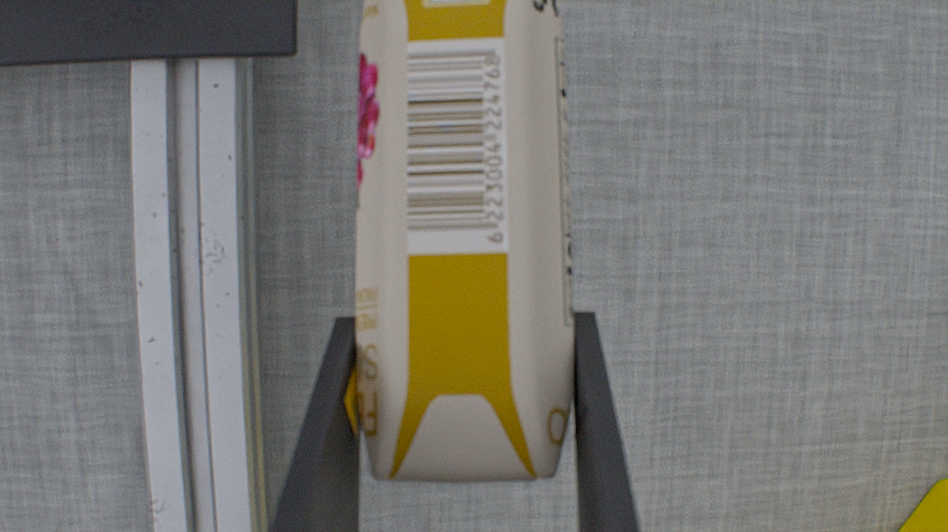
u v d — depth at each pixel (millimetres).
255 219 253
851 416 286
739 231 274
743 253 275
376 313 166
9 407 263
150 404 236
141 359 234
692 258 274
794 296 278
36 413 264
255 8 218
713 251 274
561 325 166
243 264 234
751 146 271
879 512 292
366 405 167
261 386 261
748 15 265
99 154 255
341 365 162
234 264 233
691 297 276
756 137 270
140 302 232
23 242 257
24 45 214
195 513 247
